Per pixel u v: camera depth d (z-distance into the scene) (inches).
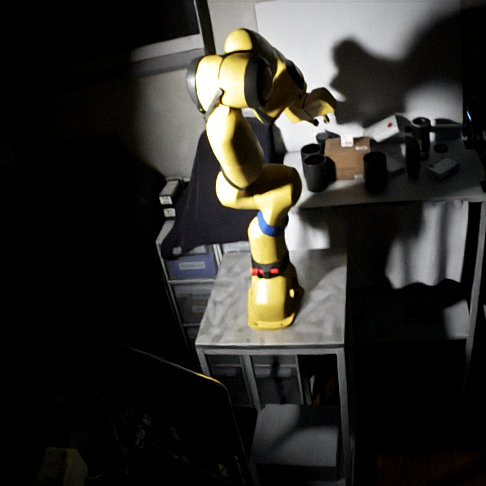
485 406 80.16
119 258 80.52
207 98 43.93
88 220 81.76
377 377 96.38
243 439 91.93
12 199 82.12
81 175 84.20
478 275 67.37
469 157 68.12
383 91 72.40
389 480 78.87
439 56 68.08
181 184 88.07
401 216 63.39
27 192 81.69
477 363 87.63
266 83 42.13
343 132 76.68
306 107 62.87
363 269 70.18
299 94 61.04
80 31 73.10
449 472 76.93
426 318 77.91
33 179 82.23
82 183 83.18
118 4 69.94
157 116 83.11
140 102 82.28
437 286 83.07
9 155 90.37
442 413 86.25
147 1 69.07
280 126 78.37
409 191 64.40
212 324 59.56
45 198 81.41
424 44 67.82
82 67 76.51
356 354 102.20
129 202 76.64
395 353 99.96
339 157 68.09
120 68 75.63
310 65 72.97
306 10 69.31
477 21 64.94
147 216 77.19
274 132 79.02
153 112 82.85
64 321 35.76
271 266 56.63
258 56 42.71
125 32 72.14
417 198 62.79
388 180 67.53
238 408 97.88
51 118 86.88
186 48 72.16
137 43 72.80
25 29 74.19
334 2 67.95
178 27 70.47
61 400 55.66
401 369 96.45
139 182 78.60
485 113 63.67
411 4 65.64
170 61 73.71
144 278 83.20
